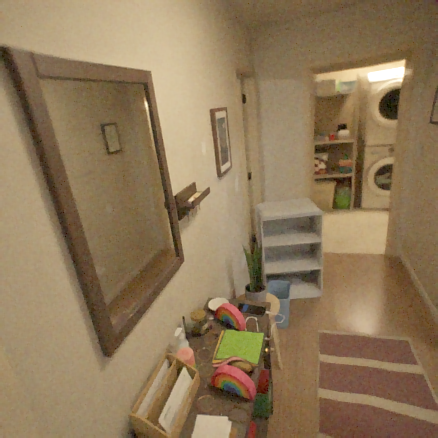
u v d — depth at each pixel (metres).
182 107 1.369
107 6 0.866
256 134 3.233
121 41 0.927
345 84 4.321
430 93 2.546
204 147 1.647
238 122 2.364
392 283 2.916
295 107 3.070
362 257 3.435
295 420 1.787
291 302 2.828
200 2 1.587
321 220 2.579
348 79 4.782
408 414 1.761
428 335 2.270
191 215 1.469
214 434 0.961
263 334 1.351
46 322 0.666
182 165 1.367
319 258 2.763
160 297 1.169
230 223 2.187
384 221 4.278
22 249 0.610
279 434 1.722
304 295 2.852
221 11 1.959
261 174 3.432
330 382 1.988
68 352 0.726
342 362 2.128
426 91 2.629
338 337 2.348
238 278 2.428
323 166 4.747
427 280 2.561
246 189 3.456
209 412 1.043
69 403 0.729
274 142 3.259
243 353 1.265
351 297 2.795
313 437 1.688
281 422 1.785
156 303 1.139
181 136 1.357
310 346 2.307
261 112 3.179
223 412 1.037
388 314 2.526
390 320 2.458
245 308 1.534
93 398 0.809
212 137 1.783
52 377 0.681
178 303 1.328
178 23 1.325
